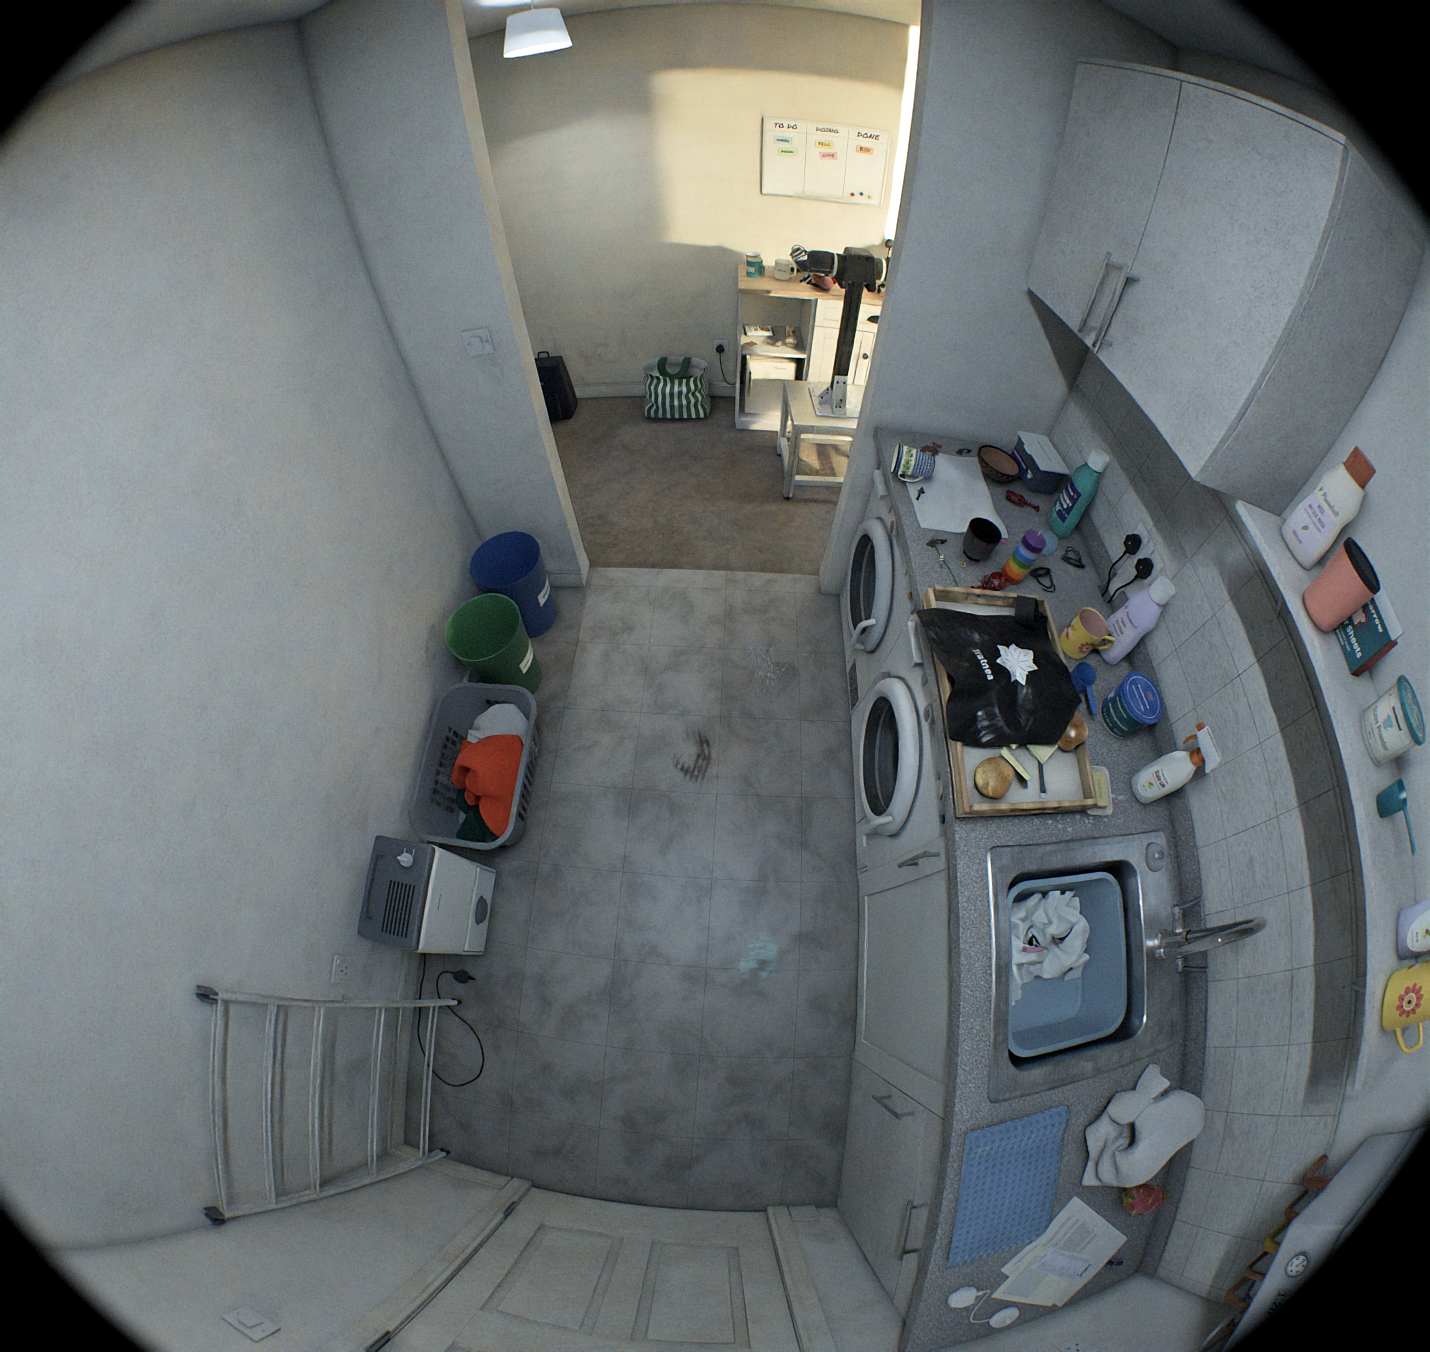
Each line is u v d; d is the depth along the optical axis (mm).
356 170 753
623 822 1807
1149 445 904
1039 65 411
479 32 987
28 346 219
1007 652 943
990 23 357
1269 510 533
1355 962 241
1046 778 885
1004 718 893
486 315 1216
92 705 499
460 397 1468
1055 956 860
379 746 1440
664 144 1692
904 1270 543
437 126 698
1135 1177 379
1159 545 920
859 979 1388
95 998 377
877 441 1452
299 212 701
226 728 840
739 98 1445
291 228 703
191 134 289
